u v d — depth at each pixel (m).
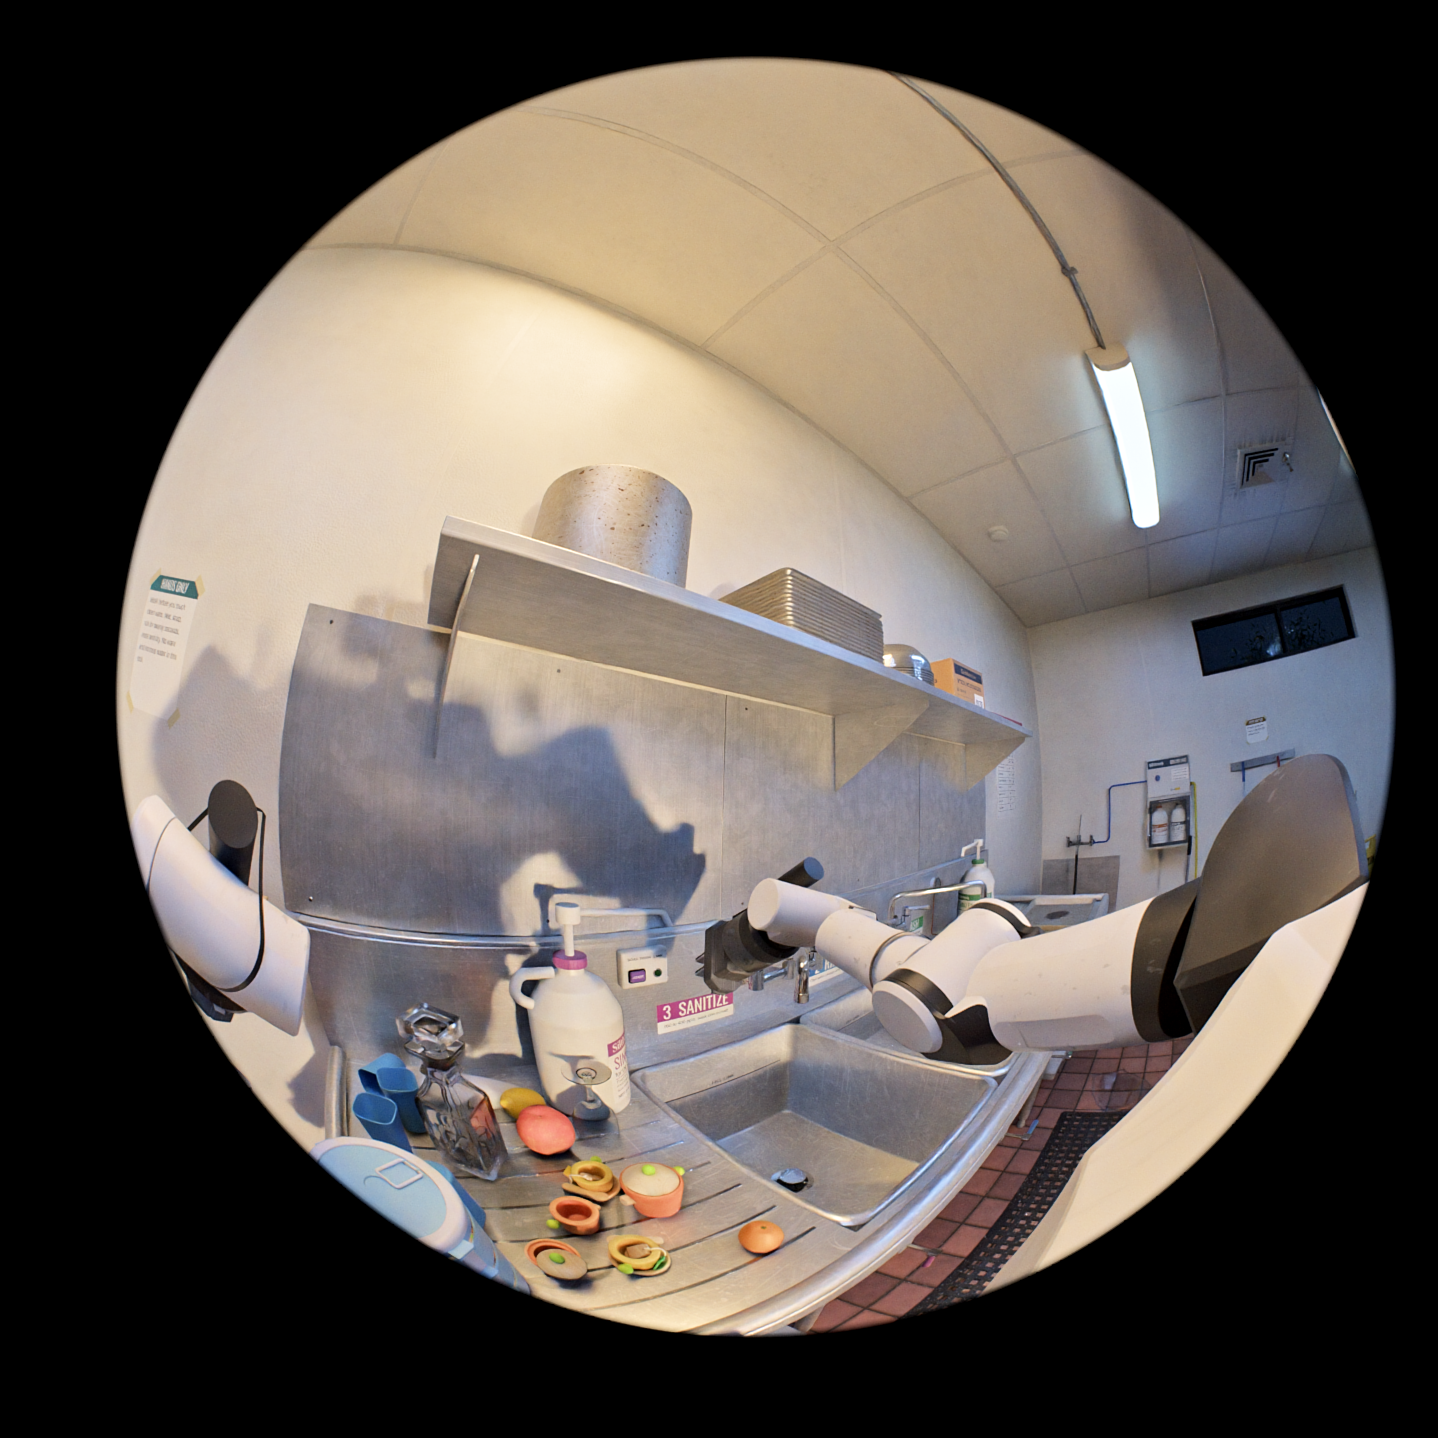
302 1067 0.208
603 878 0.770
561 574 0.489
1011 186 0.359
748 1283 0.113
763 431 1.326
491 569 0.462
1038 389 1.134
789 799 1.128
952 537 2.240
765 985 0.934
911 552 1.901
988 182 0.380
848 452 1.679
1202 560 1.810
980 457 1.590
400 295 0.482
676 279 0.879
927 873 1.505
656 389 1.042
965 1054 0.208
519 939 0.618
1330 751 0.944
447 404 0.639
